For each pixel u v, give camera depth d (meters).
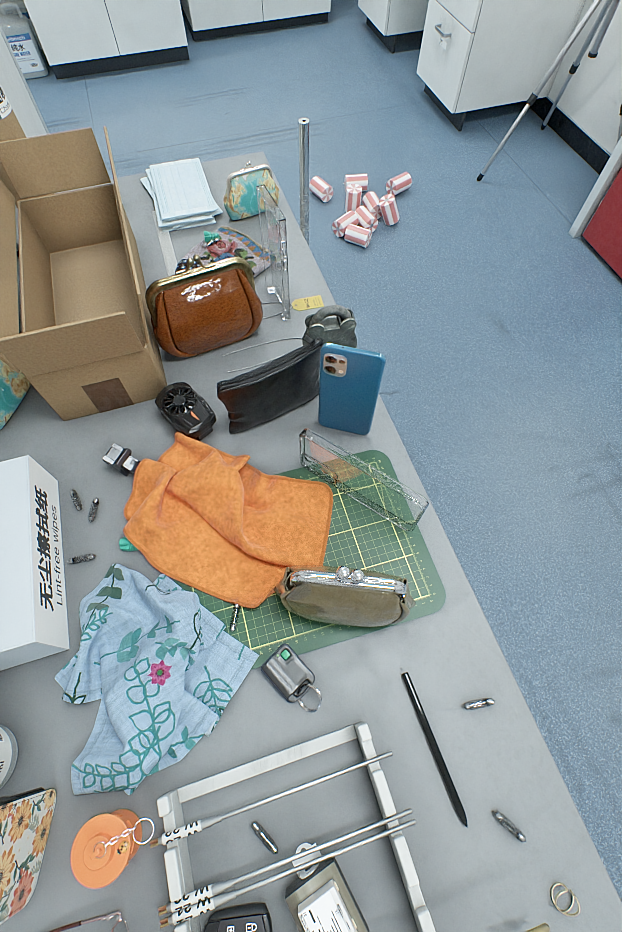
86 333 0.506
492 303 1.840
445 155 2.319
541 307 1.829
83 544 0.554
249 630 0.505
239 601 0.510
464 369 1.687
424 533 0.558
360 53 2.830
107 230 0.780
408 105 2.544
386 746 0.456
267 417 0.615
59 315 0.718
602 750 1.134
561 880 0.408
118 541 0.555
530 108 2.522
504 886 0.406
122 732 0.432
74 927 0.391
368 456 0.605
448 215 2.099
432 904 0.401
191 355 0.681
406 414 1.596
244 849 0.419
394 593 0.431
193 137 2.408
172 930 0.394
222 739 0.459
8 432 0.628
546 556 1.361
